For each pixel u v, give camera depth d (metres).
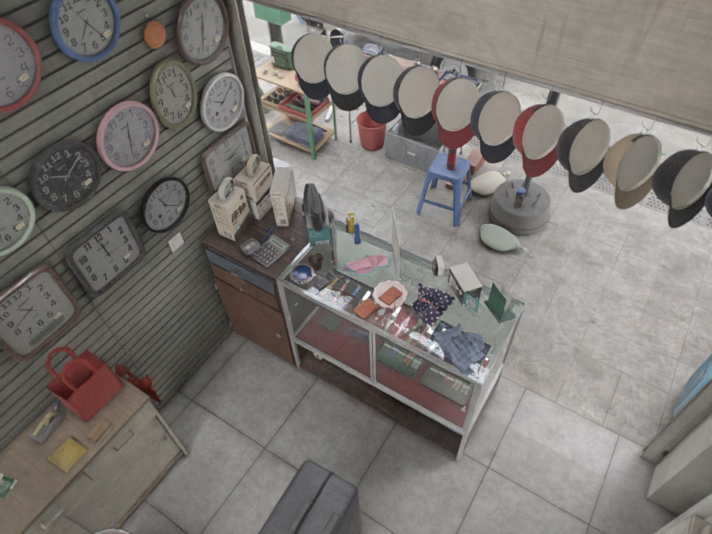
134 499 2.996
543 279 4.103
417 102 2.091
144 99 2.402
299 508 2.357
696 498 2.804
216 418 3.427
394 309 2.748
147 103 2.424
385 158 5.053
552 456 3.239
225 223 2.997
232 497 3.116
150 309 2.992
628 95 1.622
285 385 3.568
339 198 4.713
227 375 3.622
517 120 1.884
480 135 1.940
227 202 2.901
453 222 4.443
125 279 2.739
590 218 4.510
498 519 3.018
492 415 3.411
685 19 1.413
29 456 2.476
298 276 2.900
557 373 3.593
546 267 4.178
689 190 1.748
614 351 3.693
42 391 2.567
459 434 3.267
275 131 5.167
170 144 2.637
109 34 2.085
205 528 3.012
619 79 1.605
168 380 3.403
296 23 6.775
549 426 3.359
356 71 2.200
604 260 4.214
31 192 2.087
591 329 3.810
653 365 3.620
